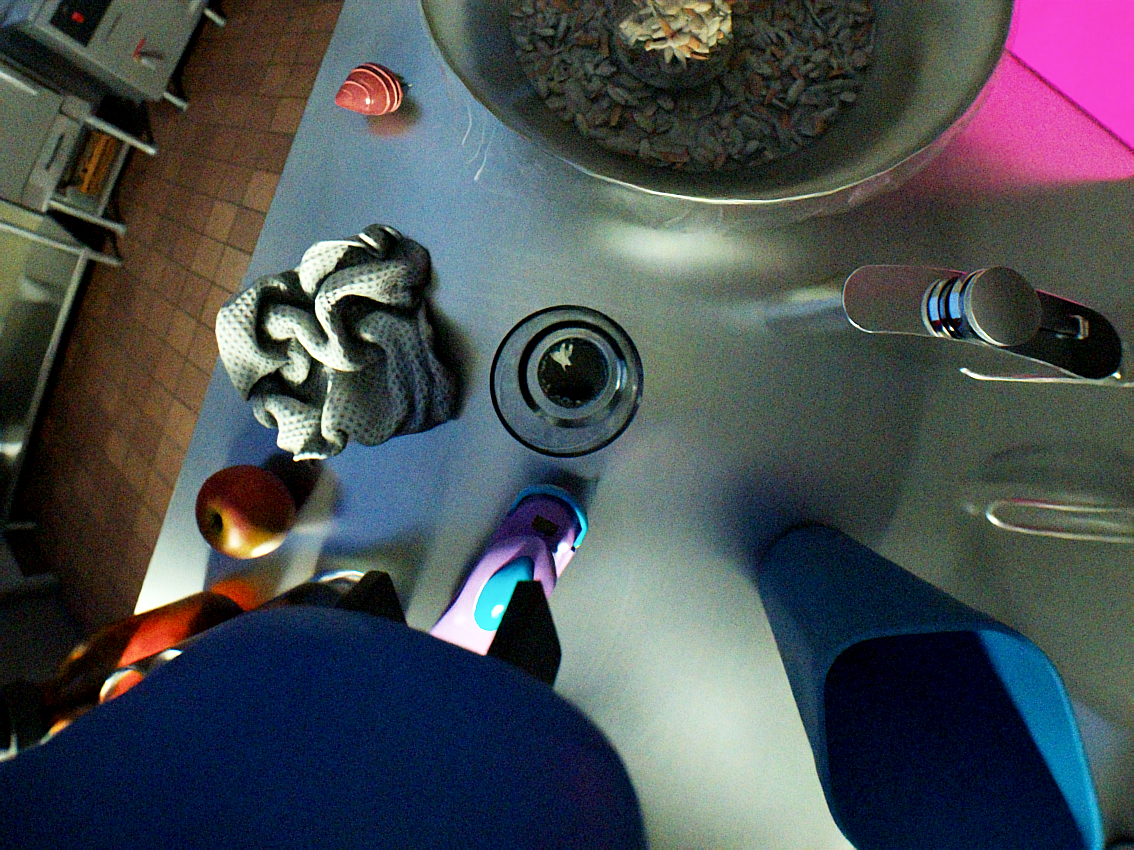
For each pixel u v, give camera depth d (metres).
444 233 0.279
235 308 0.262
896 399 0.101
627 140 0.207
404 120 0.339
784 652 0.058
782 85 0.171
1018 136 0.103
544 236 0.244
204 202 1.758
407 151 0.324
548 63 0.256
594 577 0.134
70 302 1.633
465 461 0.200
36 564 1.155
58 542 1.232
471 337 0.237
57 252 1.824
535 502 0.153
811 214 0.164
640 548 0.132
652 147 0.203
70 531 1.239
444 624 0.131
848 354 0.125
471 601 0.122
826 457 0.109
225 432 0.280
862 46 0.153
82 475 1.366
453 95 0.326
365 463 0.225
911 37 0.125
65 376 1.712
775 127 0.165
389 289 0.256
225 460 0.268
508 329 0.228
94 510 1.247
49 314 1.637
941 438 0.081
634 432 0.166
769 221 0.177
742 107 0.179
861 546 0.071
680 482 0.141
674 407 0.162
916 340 0.078
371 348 0.248
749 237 0.180
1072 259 0.070
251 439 0.268
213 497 0.202
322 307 0.245
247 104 1.907
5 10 1.946
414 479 0.207
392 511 0.201
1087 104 0.079
